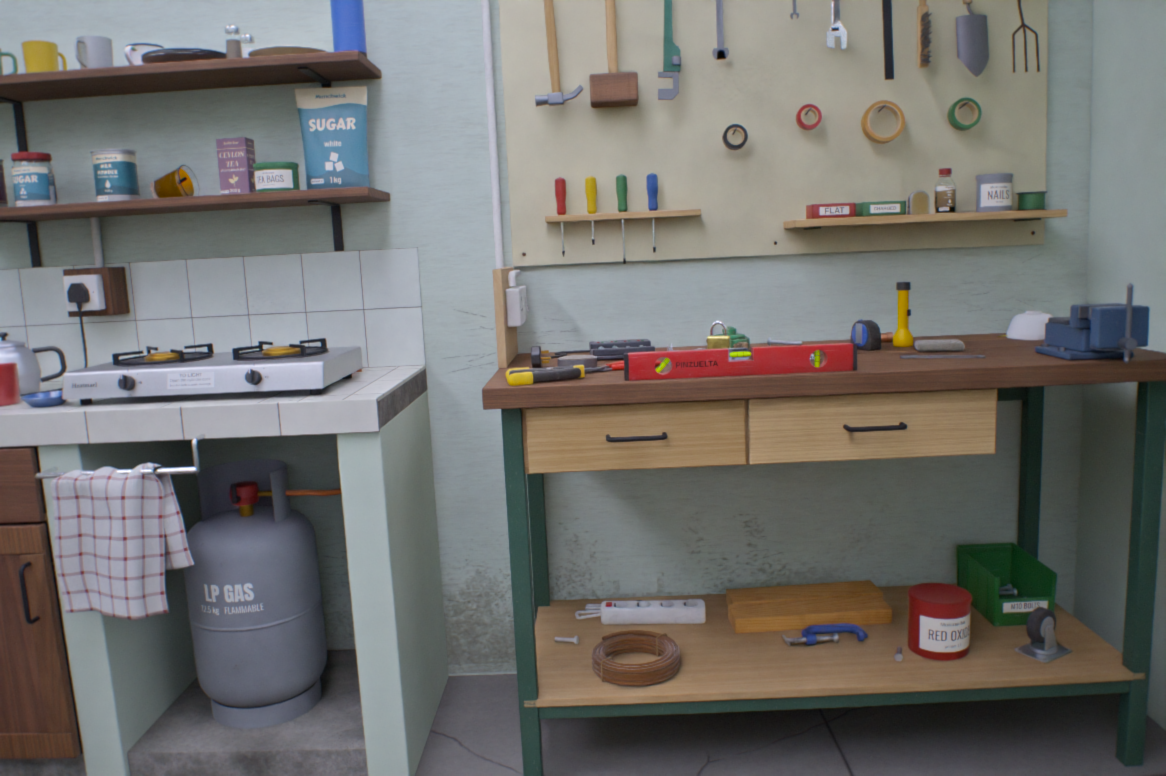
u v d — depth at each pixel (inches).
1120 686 72.62
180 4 86.50
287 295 90.27
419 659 82.12
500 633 95.69
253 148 85.75
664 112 86.74
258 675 78.60
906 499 92.91
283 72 81.90
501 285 78.43
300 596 80.49
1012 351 75.45
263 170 81.53
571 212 88.28
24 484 71.68
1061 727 80.11
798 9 85.13
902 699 73.01
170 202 80.64
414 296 90.11
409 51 86.92
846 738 80.51
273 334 90.88
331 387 77.95
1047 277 89.30
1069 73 86.32
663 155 87.35
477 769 78.41
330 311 90.45
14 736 74.84
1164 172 75.70
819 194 87.69
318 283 90.05
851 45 85.55
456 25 86.50
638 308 90.34
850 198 87.70
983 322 90.07
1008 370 67.12
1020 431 91.68
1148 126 77.59
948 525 93.26
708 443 69.39
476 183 88.72
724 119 86.76
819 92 86.25
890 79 83.97
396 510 75.83
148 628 81.60
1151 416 69.04
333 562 94.77
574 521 93.73
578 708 73.49
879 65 85.79
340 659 93.65
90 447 73.61
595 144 87.28
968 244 88.20
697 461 69.62
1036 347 73.53
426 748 82.17
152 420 70.74
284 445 92.95
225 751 76.48
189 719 82.07
